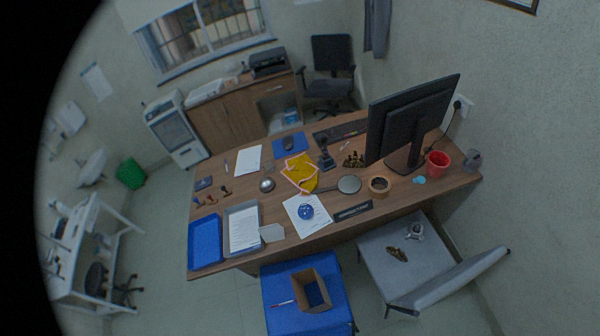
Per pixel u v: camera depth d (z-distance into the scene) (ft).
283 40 5.876
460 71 2.799
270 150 3.610
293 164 3.361
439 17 2.589
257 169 3.323
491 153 2.879
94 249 3.788
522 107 2.057
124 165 5.626
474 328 3.884
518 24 1.540
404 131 2.542
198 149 6.480
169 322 3.844
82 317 2.444
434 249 3.522
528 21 1.406
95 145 4.392
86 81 2.954
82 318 2.430
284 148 3.511
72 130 3.068
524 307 2.826
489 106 2.573
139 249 4.988
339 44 6.115
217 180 3.267
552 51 1.350
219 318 4.079
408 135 2.690
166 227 5.490
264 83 5.691
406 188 3.050
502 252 2.080
